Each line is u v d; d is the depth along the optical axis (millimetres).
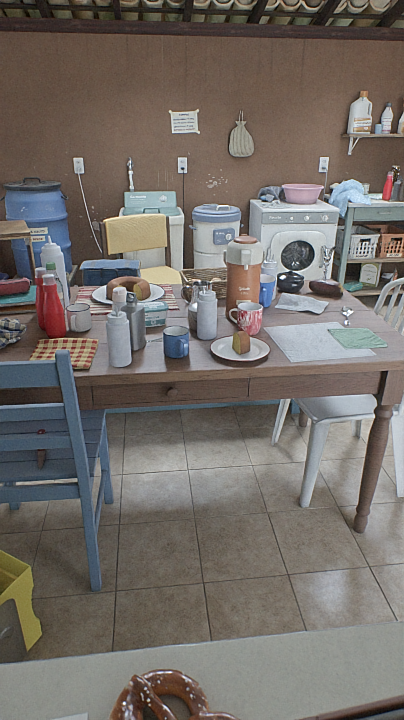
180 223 3565
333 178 4109
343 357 1443
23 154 3758
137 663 531
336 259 3976
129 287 1963
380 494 2006
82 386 1407
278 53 3647
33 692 503
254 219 3910
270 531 1820
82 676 518
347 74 3764
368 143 4013
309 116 3869
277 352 1476
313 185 3963
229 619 1494
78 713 485
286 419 2520
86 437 1607
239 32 3610
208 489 2030
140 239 3375
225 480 2082
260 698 499
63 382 1209
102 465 1858
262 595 1571
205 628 1467
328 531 1821
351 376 1499
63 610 1520
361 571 1657
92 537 1496
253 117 3825
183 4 3514
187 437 2370
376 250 3983
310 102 3824
